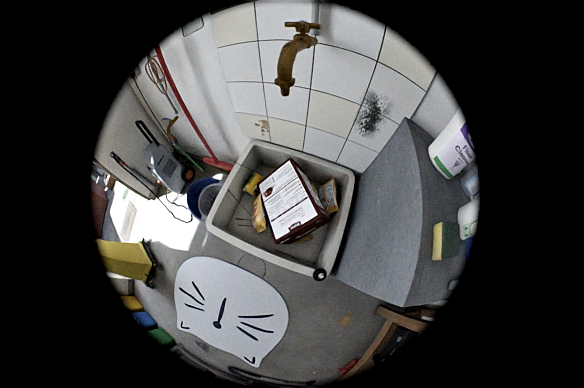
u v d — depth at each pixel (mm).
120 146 519
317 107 382
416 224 167
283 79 157
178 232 983
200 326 663
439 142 160
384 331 468
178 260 892
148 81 344
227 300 793
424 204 164
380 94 248
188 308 724
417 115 228
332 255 455
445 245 105
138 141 709
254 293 824
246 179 699
